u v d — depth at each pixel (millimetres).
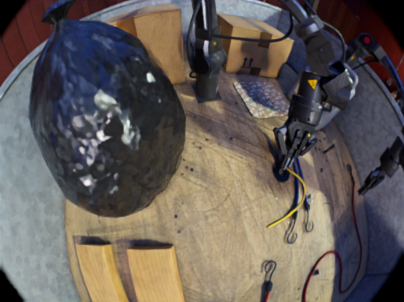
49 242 146
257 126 376
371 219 186
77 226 231
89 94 92
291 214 264
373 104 186
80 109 89
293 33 462
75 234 220
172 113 198
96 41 95
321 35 105
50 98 74
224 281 201
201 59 289
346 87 130
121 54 115
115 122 119
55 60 66
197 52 277
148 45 302
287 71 563
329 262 182
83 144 103
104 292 139
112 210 155
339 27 796
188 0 415
